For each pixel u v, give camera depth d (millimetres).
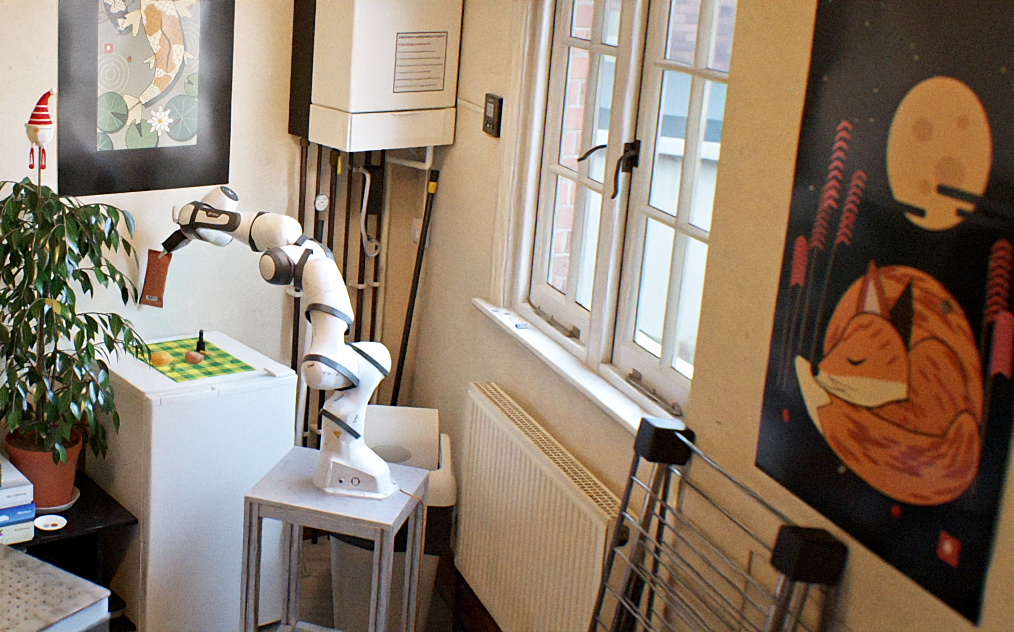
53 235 3792
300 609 4491
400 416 4308
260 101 4497
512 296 4080
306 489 3724
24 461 4031
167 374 4135
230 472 4128
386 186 4773
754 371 2658
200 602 4187
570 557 3378
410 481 3794
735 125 2715
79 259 4143
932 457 2150
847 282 2360
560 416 3692
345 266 4738
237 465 4135
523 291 4031
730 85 2732
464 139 4394
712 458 2813
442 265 4614
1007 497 2008
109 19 4176
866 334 2309
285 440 4208
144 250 4419
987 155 2028
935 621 2162
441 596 4597
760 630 2611
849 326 2355
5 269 3815
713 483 2810
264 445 4169
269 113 4524
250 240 3922
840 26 2371
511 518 3751
